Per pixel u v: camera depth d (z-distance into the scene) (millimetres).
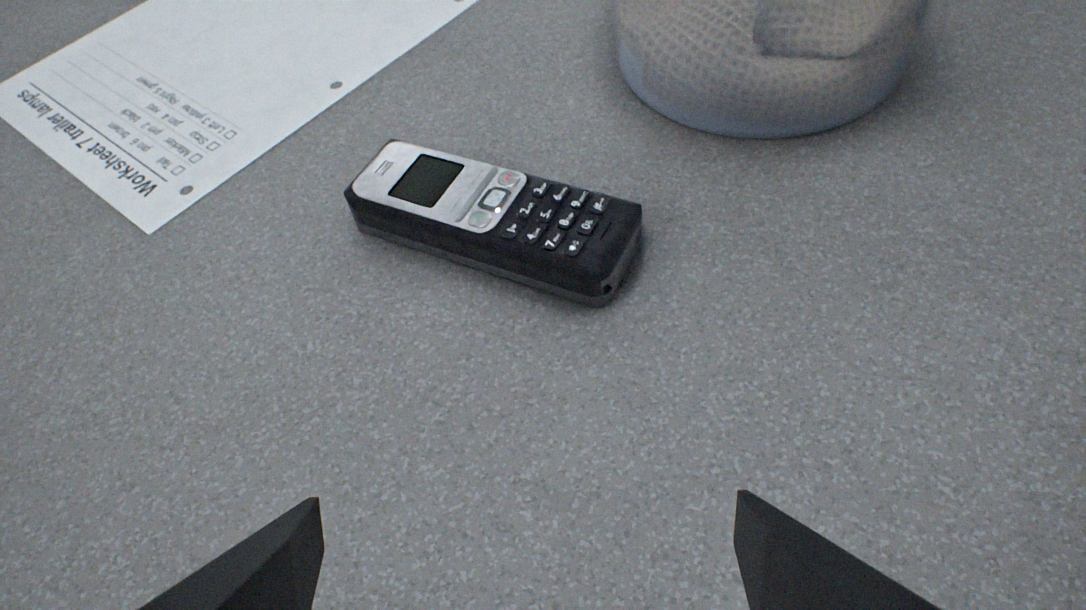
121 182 423
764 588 109
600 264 316
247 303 358
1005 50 407
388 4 506
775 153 379
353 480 295
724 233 351
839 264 332
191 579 95
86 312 366
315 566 118
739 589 254
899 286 321
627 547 267
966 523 259
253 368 334
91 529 295
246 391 327
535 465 290
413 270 358
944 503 264
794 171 370
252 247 380
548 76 439
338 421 312
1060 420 277
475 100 433
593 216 332
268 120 442
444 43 472
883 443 279
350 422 311
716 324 320
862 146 375
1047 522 256
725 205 361
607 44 452
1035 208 339
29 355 353
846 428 285
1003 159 359
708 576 258
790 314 319
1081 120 369
